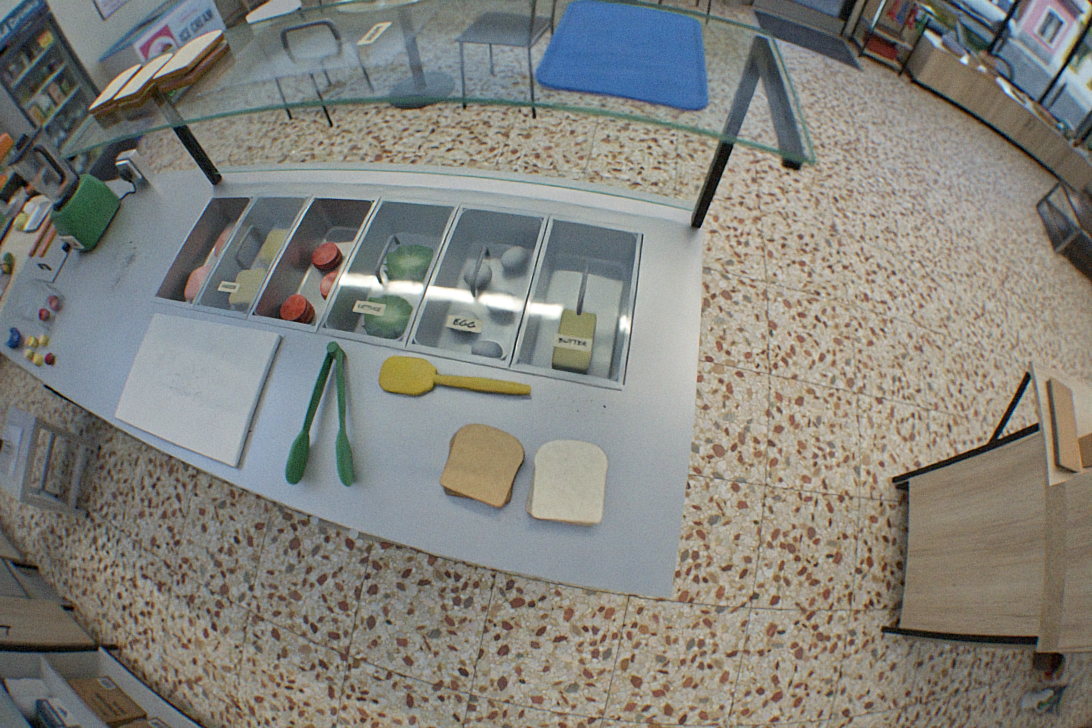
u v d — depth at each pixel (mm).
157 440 639
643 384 689
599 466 615
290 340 718
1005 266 1982
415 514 611
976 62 2269
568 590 1374
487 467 614
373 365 700
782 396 1632
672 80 368
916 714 1079
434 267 790
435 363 701
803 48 2823
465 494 599
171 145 2397
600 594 1368
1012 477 842
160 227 850
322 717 1157
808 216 2004
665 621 1328
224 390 665
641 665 1271
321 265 861
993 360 1704
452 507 616
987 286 1900
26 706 435
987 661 1110
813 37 2963
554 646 1300
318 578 1363
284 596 1328
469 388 675
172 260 799
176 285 824
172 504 1428
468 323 720
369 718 1172
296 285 857
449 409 672
